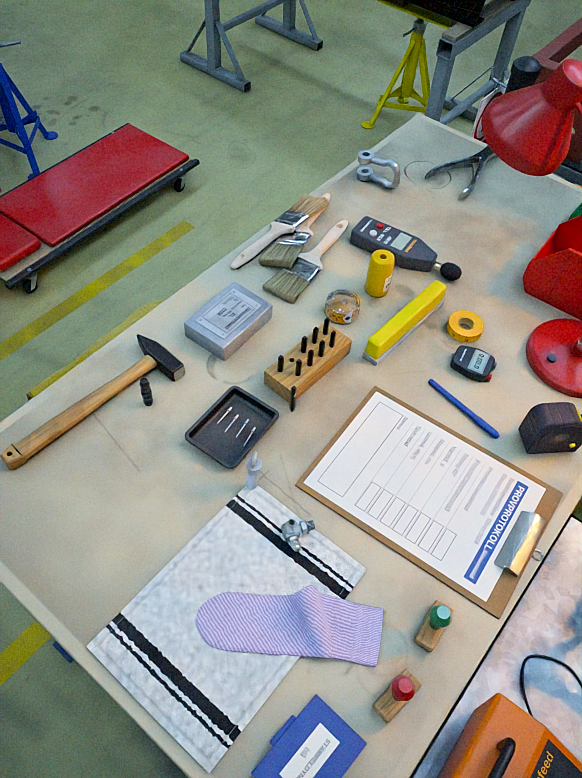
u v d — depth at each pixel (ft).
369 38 11.431
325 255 4.170
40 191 7.943
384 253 3.809
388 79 10.628
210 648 2.691
